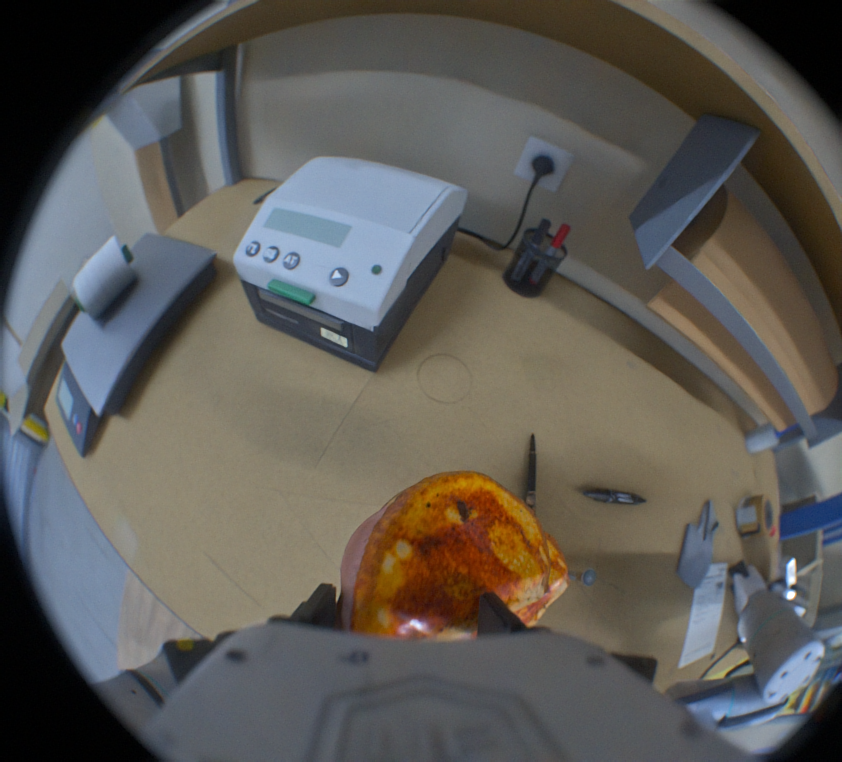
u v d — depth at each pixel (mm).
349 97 314
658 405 484
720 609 331
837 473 537
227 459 259
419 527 142
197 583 186
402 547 130
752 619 182
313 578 240
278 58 192
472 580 133
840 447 446
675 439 462
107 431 193
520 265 458
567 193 414
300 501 270
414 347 387
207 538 215
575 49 173
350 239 238
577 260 526
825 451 521
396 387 356
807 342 212
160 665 104
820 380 228
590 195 400
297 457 288
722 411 570
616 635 283
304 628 53
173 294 254
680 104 161
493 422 372
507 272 508
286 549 244
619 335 533
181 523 207
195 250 290
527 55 207
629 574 328
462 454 343
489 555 149
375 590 108
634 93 205
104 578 400
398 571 119
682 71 71
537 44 183
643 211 271
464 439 352
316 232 234
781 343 243
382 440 324
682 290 281
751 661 125
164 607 194
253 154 426
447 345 403
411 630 104
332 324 277
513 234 490
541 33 148
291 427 299
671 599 323
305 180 239
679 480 425
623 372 488
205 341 302
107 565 453
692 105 134
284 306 273
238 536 231
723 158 118
